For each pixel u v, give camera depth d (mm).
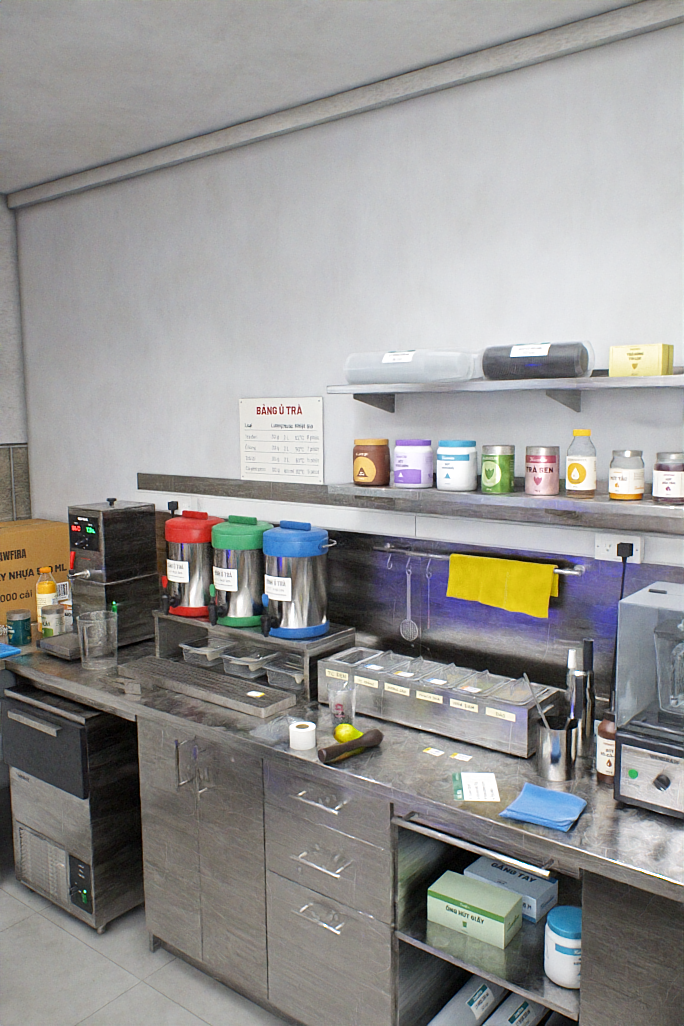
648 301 2156
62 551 3718
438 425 2584
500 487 2231
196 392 3245
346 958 2228
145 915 3017
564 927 1913
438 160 2490
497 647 2529
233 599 2774
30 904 3091
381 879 2124
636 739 1875
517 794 1979
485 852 1843
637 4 2060
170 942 2706
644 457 2204
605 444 2265
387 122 2586
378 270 2663
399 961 2147
